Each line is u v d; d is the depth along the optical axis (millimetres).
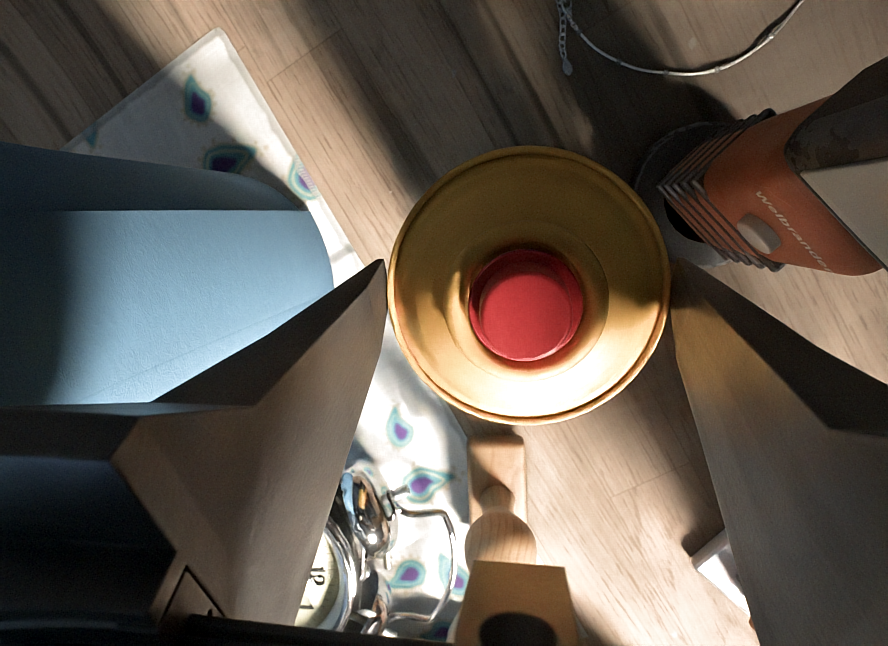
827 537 71
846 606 69
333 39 265
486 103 263
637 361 125
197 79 277
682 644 310
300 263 247
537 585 55
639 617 309
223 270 183
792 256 159
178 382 157
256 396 82
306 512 99
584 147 261
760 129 162
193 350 163
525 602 51
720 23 243
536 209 112
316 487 102
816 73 243
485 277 107
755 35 242
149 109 283
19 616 64
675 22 245
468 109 264
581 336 110
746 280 265
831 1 237
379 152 274
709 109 251
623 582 306
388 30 261
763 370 83
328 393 102
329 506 109
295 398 91
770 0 239
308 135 276
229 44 271
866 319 261
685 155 235
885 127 93
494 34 256
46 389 110
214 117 280
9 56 287
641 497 294
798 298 263
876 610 65
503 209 113
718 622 304
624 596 308
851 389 75
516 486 283
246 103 276
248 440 79
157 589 62
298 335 97
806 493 74
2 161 131
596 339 110
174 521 65
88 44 281
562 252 107
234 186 238
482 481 284
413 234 124
